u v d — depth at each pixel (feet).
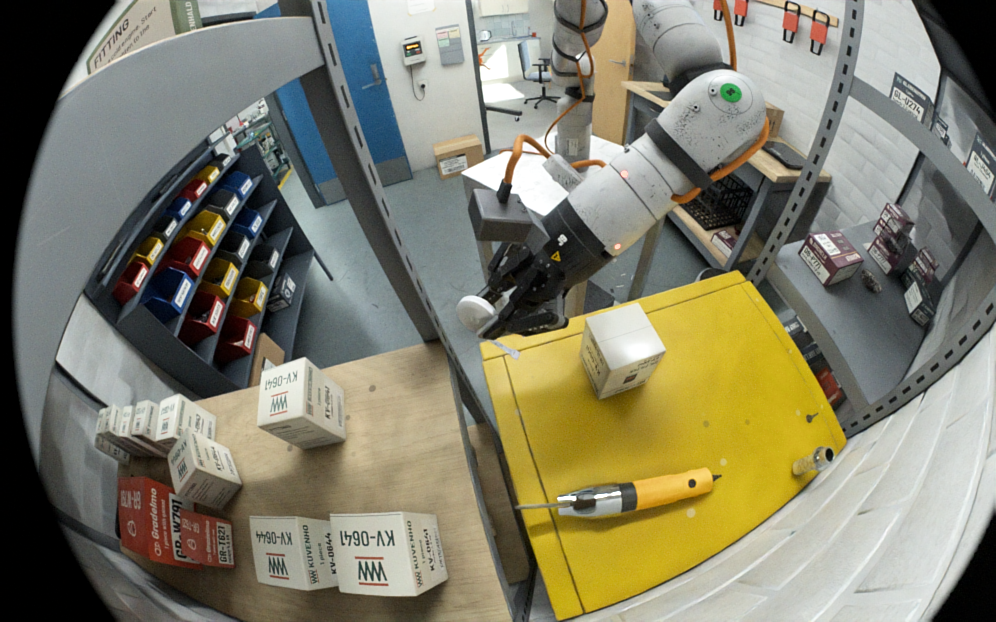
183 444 0.839
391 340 5.437
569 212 0.864
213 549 0.683
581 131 2.325
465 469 1.177
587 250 0.872
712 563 0.919
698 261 6.148
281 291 4.579
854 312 1.440
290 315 4.691
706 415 1.401
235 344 3.414
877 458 0.639
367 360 1.512
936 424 0.342
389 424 1.303
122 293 1.394
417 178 8.997
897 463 0.453
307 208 8.881
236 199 3.363
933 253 1.596
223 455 1.075
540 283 0.993
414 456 1.213
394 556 0.697
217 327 2.759
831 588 0.258
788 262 1.752
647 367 1.359
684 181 0.736
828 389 2.329
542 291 0.980
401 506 1.079
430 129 8.378
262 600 0.683
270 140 10.173
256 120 11.606
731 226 5.632
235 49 0.169
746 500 1.100
